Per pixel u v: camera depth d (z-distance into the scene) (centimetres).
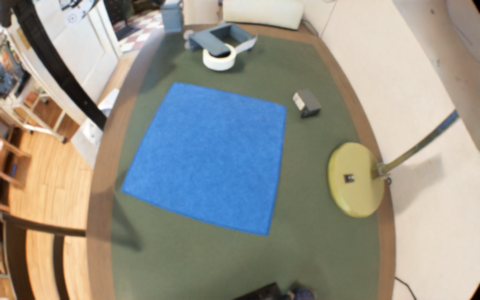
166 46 43.8
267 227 25.2
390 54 26.7
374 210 25.0
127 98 34.4
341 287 20.4
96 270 18.5
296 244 24.3
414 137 23.7
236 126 32.6
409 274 16.4
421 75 18.8
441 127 8.8
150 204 25.5
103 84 128.1
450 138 13.1
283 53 45.6
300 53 46.9
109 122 31.4
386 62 29.0
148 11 216.8
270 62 42.8
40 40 16.1
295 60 44.6
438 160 16.5
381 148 35.2
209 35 38.2
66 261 63.6
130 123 31.6
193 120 32.5
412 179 23.9
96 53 106.6
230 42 45.9
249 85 38.0
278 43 48.1
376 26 28.0
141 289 18.8
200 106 34.1
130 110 33.0
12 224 10.5
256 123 33.3
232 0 47.8
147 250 22.1
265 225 25.3
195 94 35.4
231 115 33.7
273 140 32.0
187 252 22.8
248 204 26.6
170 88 35.8
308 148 32.1
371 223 25.9
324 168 30.5
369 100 38.7
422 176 20.9
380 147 35.6
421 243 16.8
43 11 29.1
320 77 42.4
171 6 38.7
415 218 20.9
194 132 31.4
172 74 38.2
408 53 20.7
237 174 28.7
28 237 57.5
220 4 60.9
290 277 21.8
